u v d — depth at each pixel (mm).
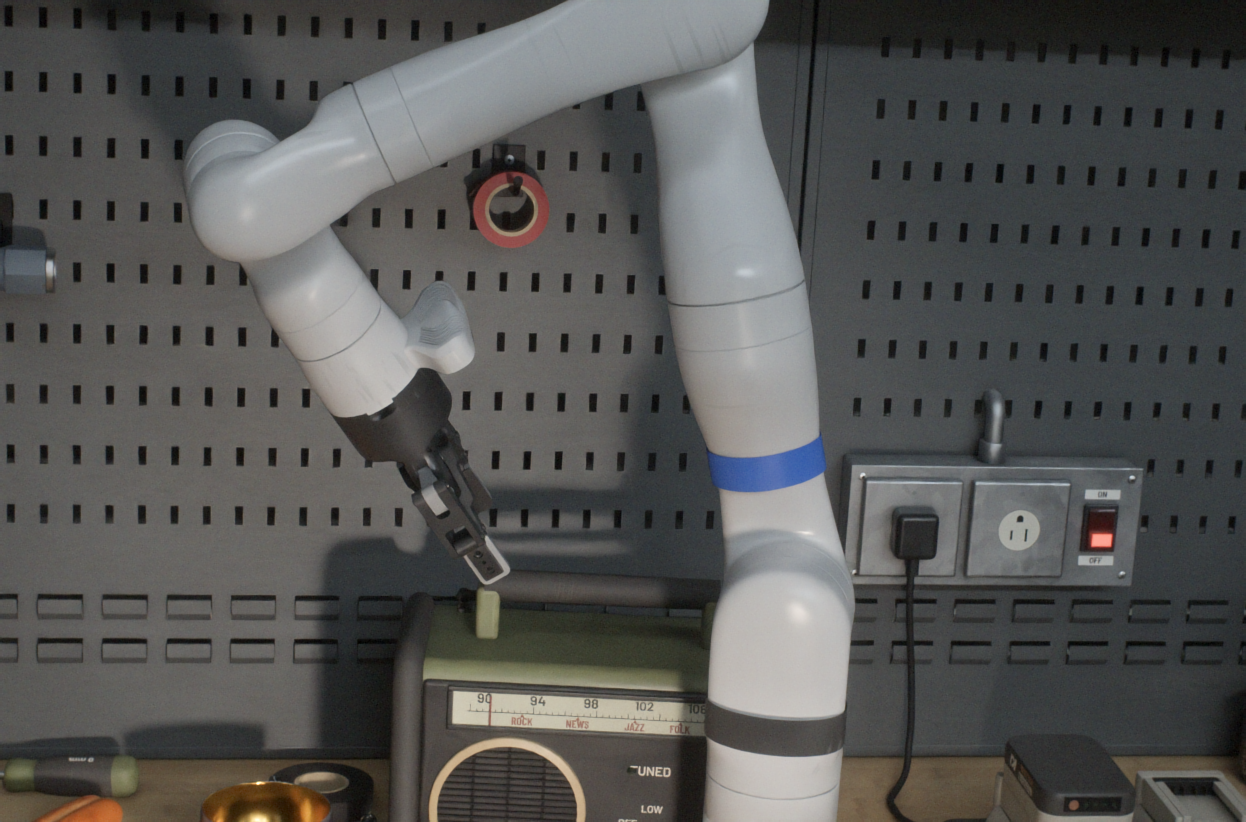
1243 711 2374
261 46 2105
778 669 1784
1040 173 2217
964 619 2310
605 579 2019
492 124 1704
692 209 1753
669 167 1770
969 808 2243
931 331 2241
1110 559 2271
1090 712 2354
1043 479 2244
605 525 2248
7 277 2064
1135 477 2255
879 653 2312
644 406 2225
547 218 2134
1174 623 2342
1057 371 2265
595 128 2157
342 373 1772
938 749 2343
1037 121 2288
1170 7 2195
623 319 2203
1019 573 2253
